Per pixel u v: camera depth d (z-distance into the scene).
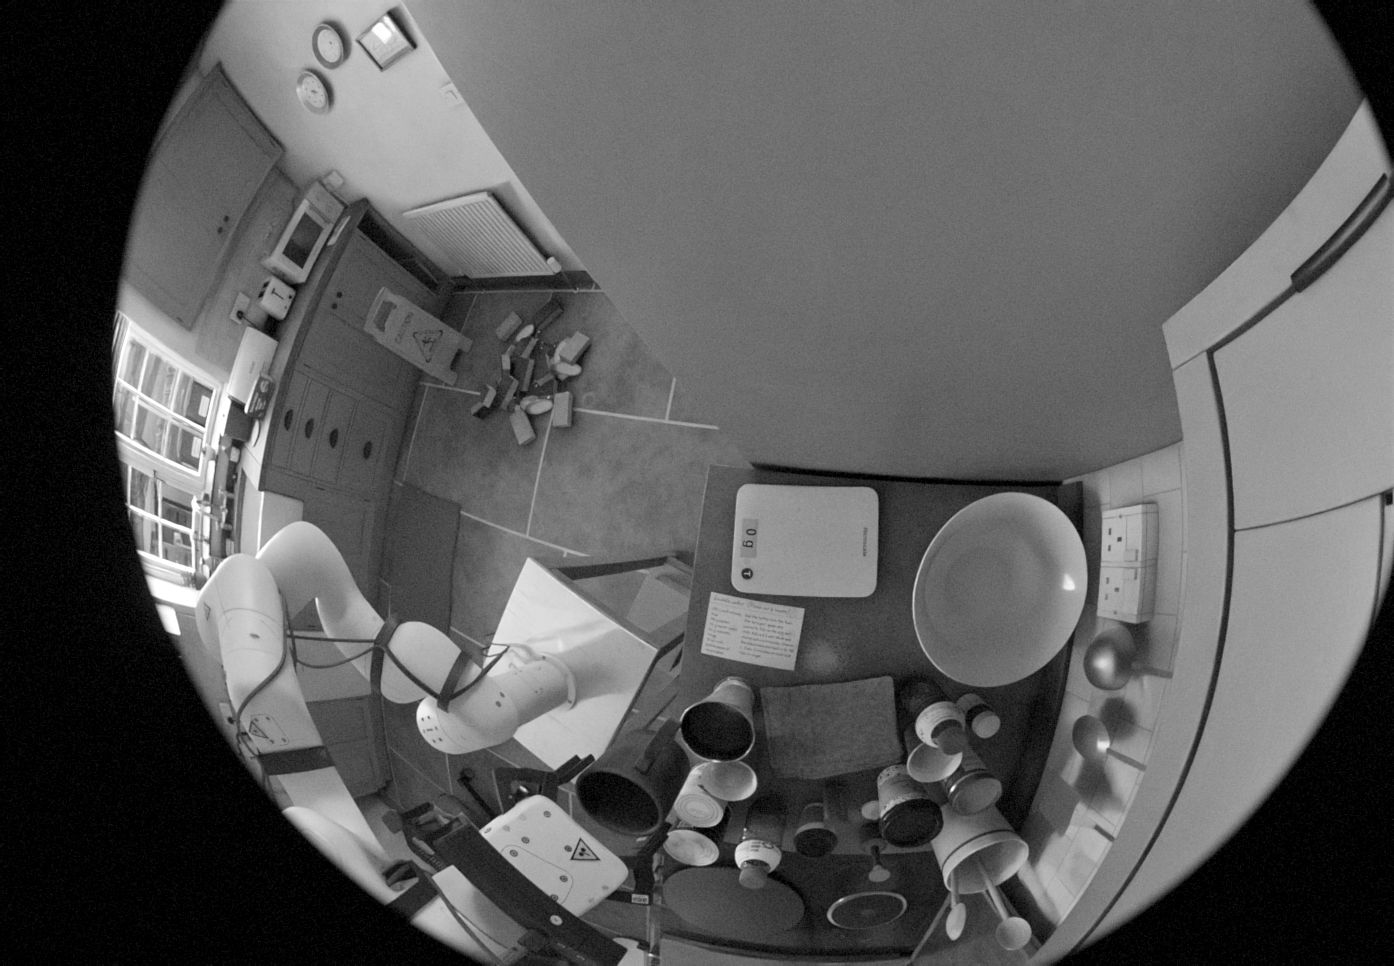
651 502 1.546
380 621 0.300
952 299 0.166
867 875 0.346
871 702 0.481
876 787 0.427
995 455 0.437
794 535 0.596
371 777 0.739
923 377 0.249
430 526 1.564
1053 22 0.054
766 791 0.442
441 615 1.382
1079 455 0.409
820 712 0.485
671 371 0.297
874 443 0.434
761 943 0.253
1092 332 0.166
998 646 0.460
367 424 1.500
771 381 0.290
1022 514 0.506
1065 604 0.431
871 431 0.387
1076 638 0.427
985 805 0.288
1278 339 0.054
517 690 0.435
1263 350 0.061
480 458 1.684
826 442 0.454
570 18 0.069
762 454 0.579
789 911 0.302
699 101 0.094
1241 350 0.071
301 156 0.924
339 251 1.211
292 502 0.952
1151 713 0.214
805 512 0.607
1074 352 0.188
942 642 0.469
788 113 0.096
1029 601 0.490
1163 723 0.058
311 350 1.130
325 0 0.352
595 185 0.127
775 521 0.606
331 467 1.235
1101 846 0.133
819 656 0.535
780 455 0.568
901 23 0.067
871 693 0.483
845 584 0.559
